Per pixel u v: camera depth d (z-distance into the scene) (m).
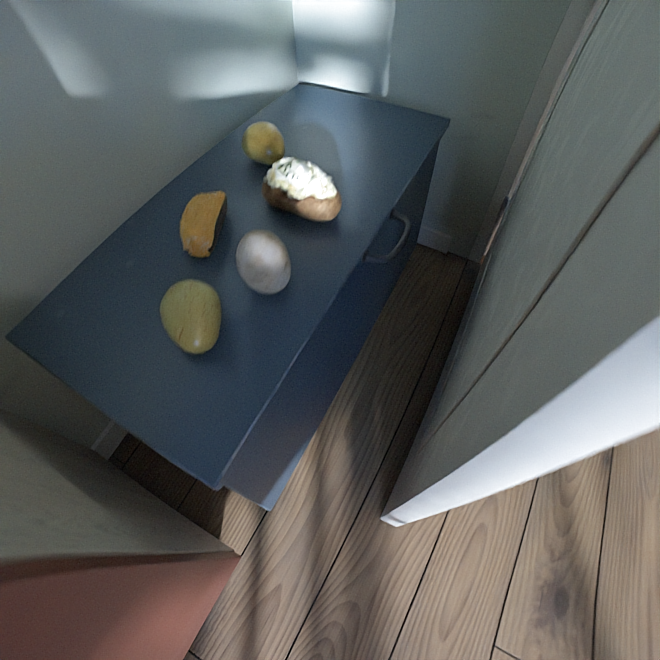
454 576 0.684
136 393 0.414
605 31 0.377
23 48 0.393
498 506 0.756
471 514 0.750
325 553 0.715
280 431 0.545
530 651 0.610
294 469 0.759
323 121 0.737
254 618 0.647
